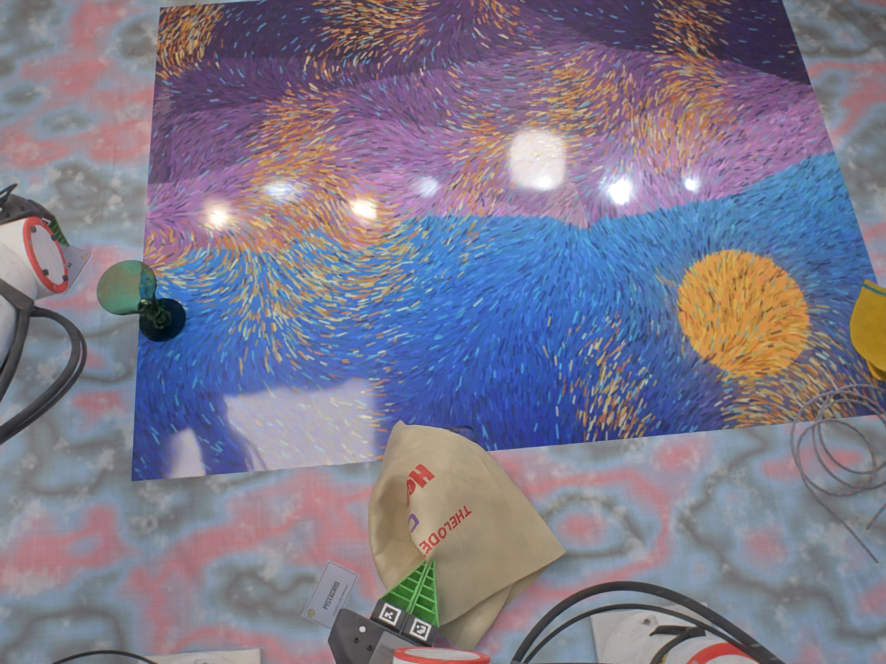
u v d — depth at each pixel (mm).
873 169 1067
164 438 906
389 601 715
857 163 1070
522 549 819
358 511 881
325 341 955
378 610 684
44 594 839
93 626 828
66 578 846
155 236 1003
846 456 915
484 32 1138
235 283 981
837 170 1063
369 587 850
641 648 755
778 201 1042
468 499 806
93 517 871
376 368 943
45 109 1075
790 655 832
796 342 967
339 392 931
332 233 1010
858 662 830
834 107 1104
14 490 880
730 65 1127
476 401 930
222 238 1004
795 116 1096
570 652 830
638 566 864
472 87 1101
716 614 435
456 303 977
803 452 916
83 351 578
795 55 1137
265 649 824
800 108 1101
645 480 900
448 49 1125
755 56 1134
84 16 1138
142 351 945
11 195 814
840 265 1009
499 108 1088
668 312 978
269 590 847
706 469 906
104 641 823
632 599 851
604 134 1076
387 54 1120
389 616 682
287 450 904
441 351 953
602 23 1150
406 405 927
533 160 1057
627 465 906
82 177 1035
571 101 1095
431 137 1068
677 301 984
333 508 881
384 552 834
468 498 806
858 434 925
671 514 886
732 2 1172
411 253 1001
